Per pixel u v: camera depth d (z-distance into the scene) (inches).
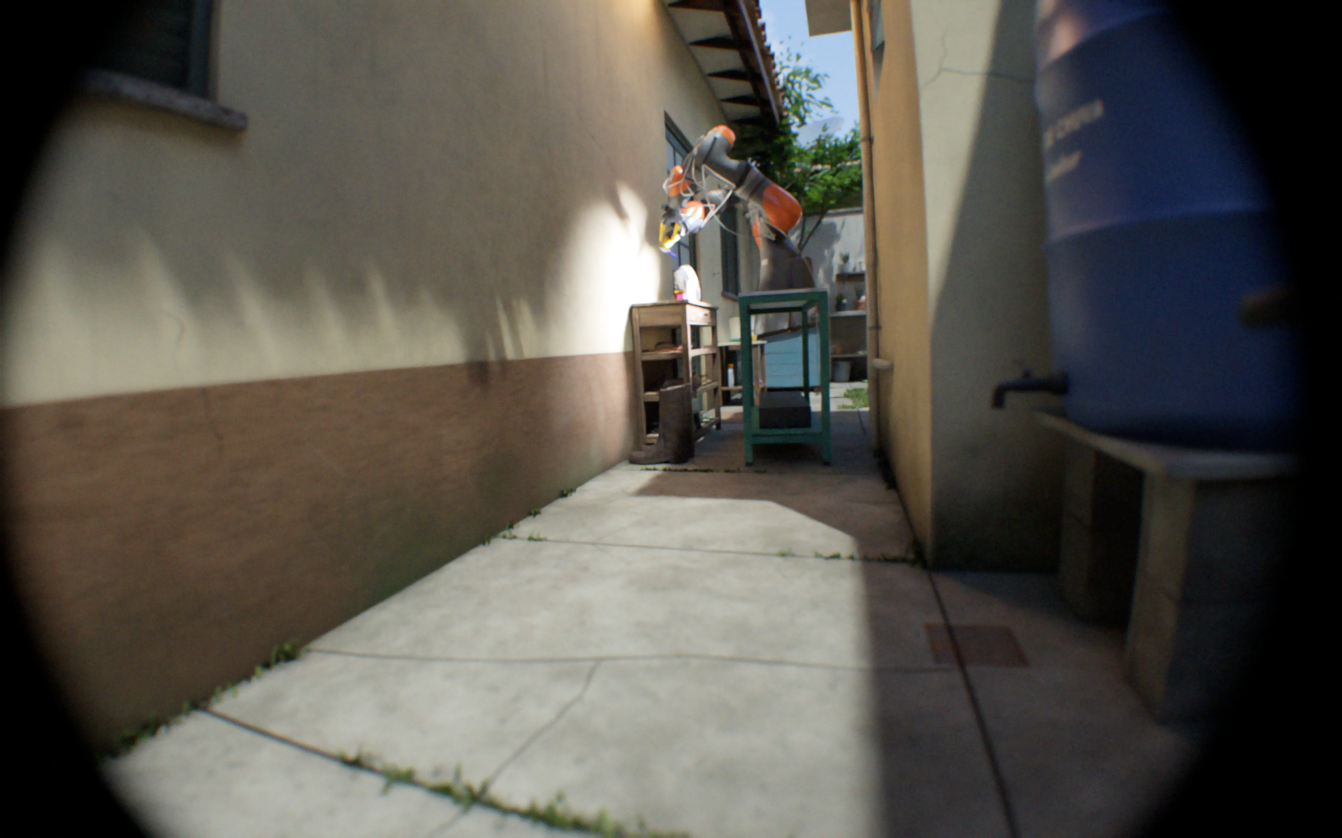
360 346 51.11
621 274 114.91
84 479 29.01
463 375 64.87
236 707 34.89
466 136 66.37
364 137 51.14
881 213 95.75
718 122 218.21
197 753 29.76
